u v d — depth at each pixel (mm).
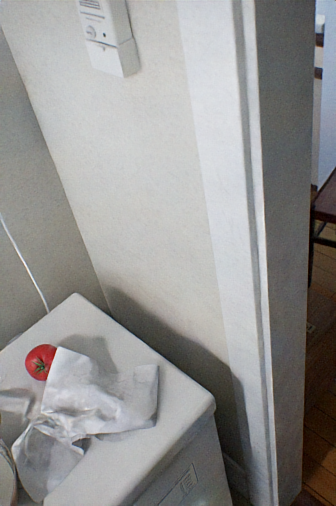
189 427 1017
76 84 923
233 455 1572
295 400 1242
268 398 1136
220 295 971
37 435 1010
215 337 1147
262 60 606
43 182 1215
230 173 729
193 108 702
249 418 1242
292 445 1387
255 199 754
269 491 1474
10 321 1318
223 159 722
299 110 711
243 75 618
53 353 1106
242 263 848
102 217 1199
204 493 1236
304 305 1027
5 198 1158
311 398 1768
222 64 616
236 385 1177
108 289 1480
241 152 686
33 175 1187
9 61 1035
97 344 1184
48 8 842
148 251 1129
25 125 1119
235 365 1114
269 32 594
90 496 942
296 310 1008
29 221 1232
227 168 727
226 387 1279
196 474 1150
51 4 829
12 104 1077
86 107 947
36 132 1146
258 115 648
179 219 948
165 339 1388
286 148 728
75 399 1041
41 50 940
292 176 774
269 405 1155
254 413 1200
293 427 1324
